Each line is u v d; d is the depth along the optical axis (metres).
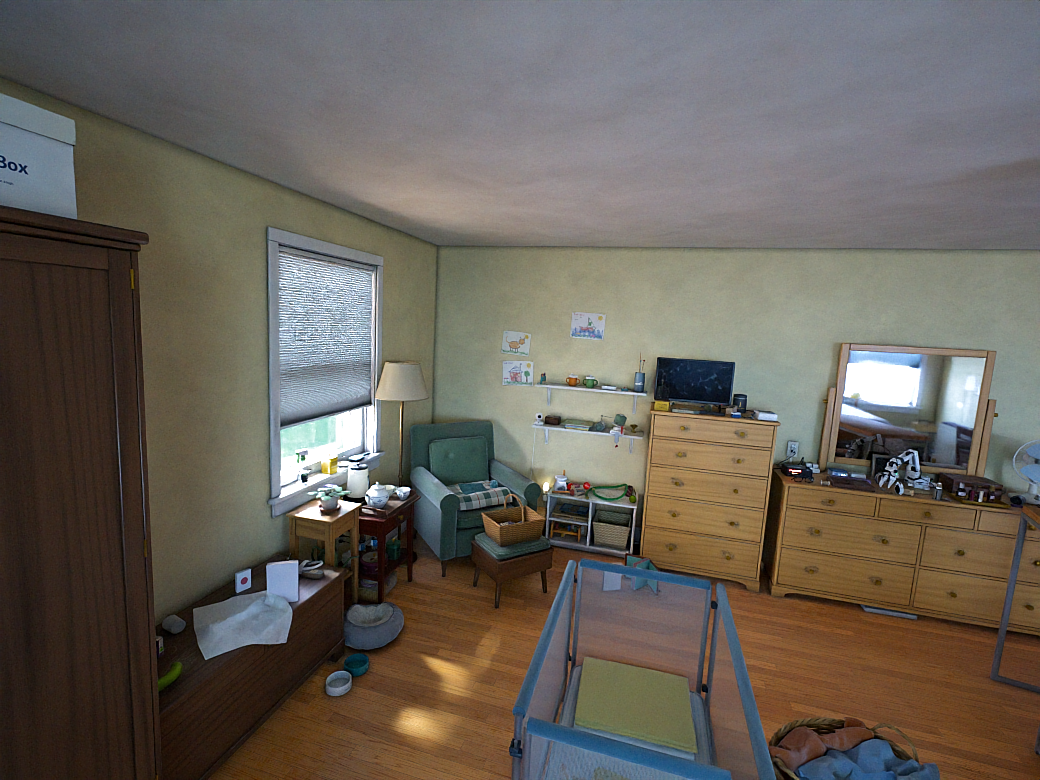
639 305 3.970
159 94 1.527
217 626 2.023
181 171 2.030
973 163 1.760
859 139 1.600
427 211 3.002
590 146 1.783
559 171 2.091
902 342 3.501
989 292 3.331
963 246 3.242
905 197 2.214
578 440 4.231
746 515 3.451
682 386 3.730
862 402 3.547
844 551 3.285
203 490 2.260
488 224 3.308
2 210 1.001
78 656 1.235
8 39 1.246
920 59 1.132
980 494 3.068
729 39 1.092
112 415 1.265
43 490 1.133
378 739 2.111
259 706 2.056
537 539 3.287
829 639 2.973
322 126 1.721
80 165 1.680
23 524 1.101
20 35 1.224
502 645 2.766
